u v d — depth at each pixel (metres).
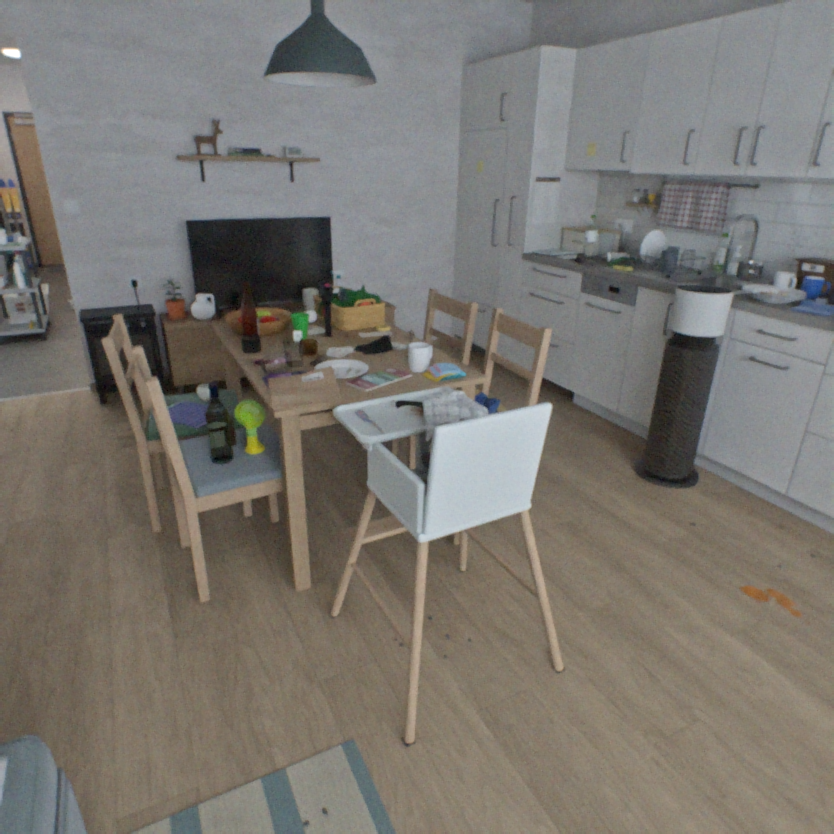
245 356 2.350
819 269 2.792
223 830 1.393
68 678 1.801
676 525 2.616
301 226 4.058
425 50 4.209
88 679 1.798
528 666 1.868
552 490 2.883
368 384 2.054
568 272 3.708
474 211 4.536
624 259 3.634
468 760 1.571
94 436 3.376
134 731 1.637
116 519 2.600
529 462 1.576
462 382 2.118
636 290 3.243
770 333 2.574
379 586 2.212
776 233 3.093
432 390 2.027
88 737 1.618
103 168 3.605
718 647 1.953
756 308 2.628
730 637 1.995
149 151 3.680
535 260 3.948
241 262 3.966
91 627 1.998
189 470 2.064
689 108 3.072
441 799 1.473
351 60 1.961
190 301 4.110
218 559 2.349
